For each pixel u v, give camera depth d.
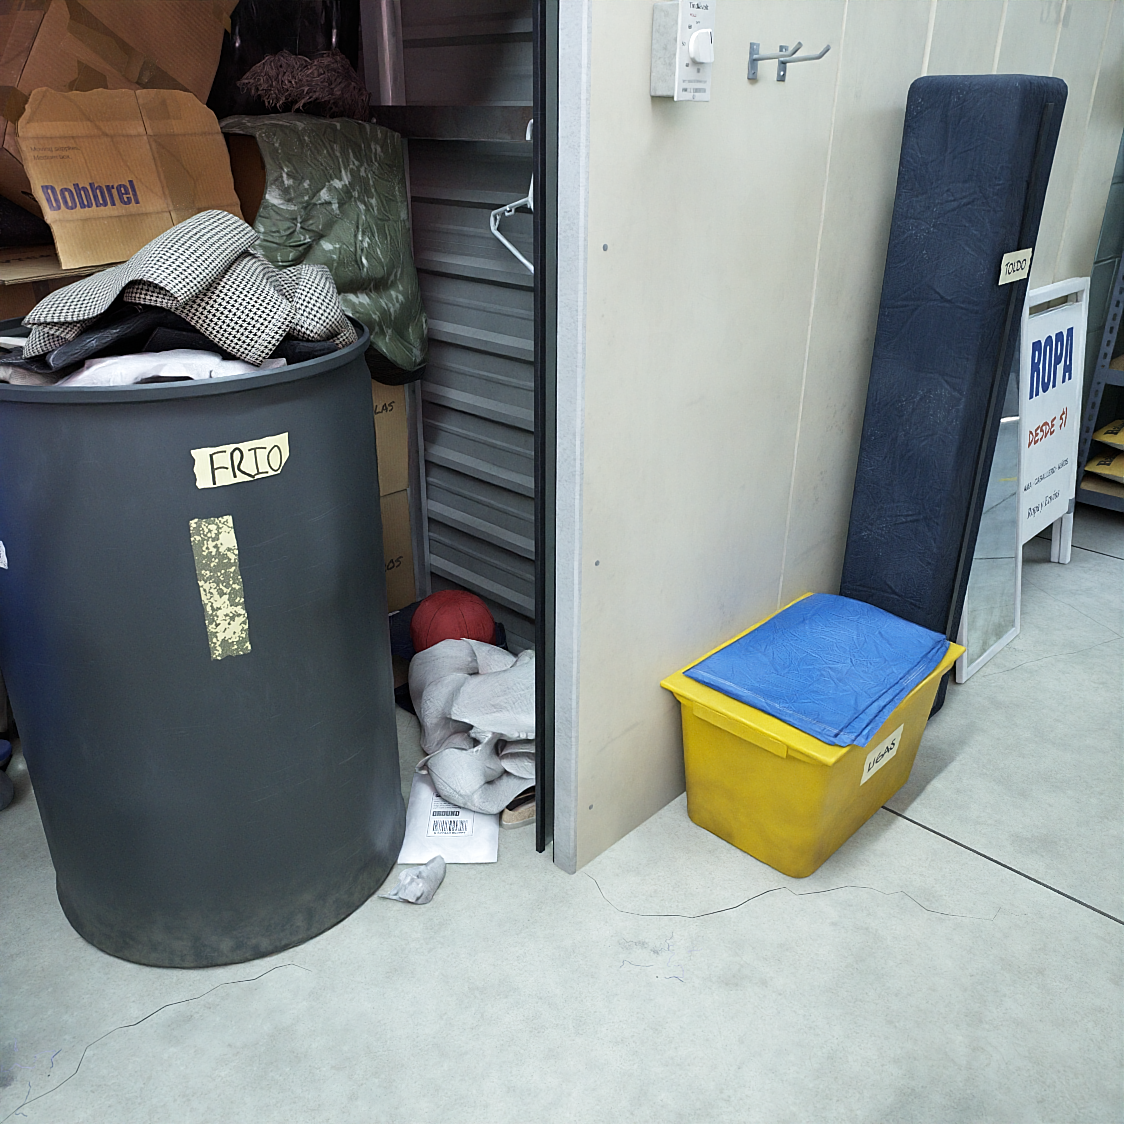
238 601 1.261
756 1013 1.410
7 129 1.470
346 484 1.346
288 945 1.502
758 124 1.428
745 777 1.642
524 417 2.127
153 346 1.210
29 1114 1.258
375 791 1.569
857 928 1.560
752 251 1.510
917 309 1.709
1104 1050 1.360
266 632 1.300
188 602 1.234
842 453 1.938
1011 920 1.579
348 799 1.503
